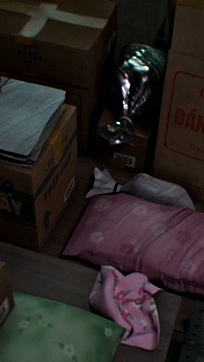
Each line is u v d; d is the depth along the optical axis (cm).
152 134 154.9
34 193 125.0
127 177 161.1
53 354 85.9
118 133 147.5
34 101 129.1
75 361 87.1
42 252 142.6
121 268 133.8
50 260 119.3
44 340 86.7
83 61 142.4
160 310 111.6
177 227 133.3
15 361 83.5
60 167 136.3
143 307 110.3
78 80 147.0
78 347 88.3
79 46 141.0
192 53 123.6
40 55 144.9
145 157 156.1
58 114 132.0
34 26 146.4
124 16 311.3
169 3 118.7
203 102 131.2
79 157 166.3
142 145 153.1
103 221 138.5
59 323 88.9
